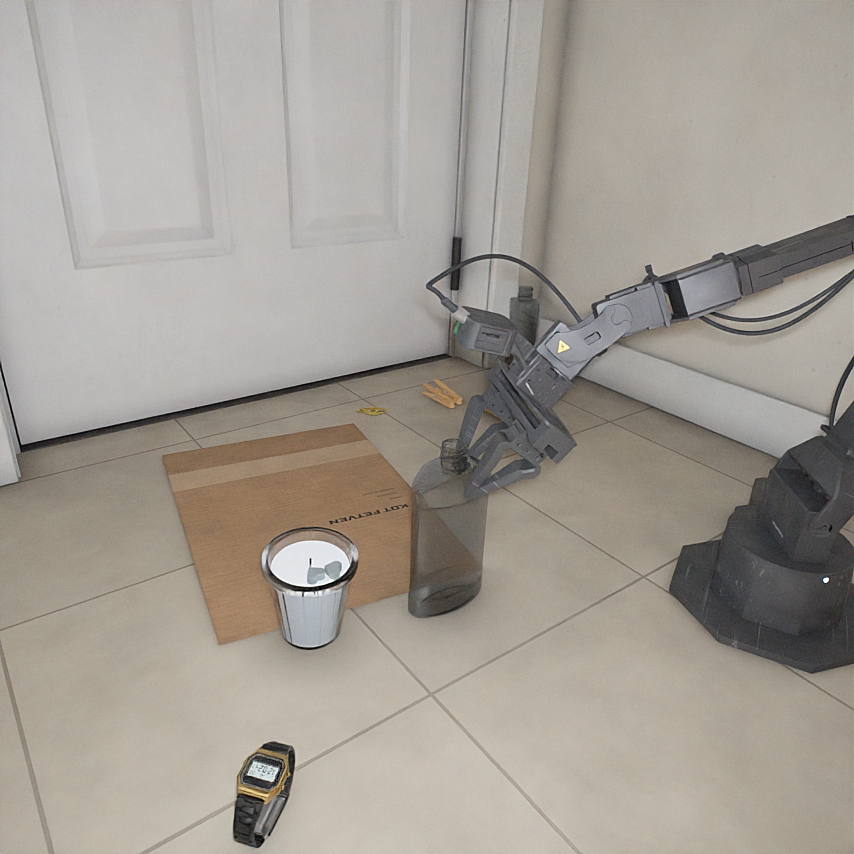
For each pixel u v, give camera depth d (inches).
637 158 45.54
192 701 23.74
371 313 50.98
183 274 41.71
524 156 48.70
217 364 45.19
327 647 26.30
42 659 25.25
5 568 29.93
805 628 27.19
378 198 47.81
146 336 41.77
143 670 24.94
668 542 33.47
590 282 51.13
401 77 45.77
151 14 35.83
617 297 23.86
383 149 46.65
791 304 39.67
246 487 36.48
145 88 36.91
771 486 28.80
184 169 39.58
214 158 40.63
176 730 22.64
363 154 45.91
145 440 41.33
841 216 36.50
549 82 48.36
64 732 22.42
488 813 20.37
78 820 19.75
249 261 43.89
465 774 21.53
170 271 41.19
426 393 49.15
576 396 49.95
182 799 20.44
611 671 25.68
